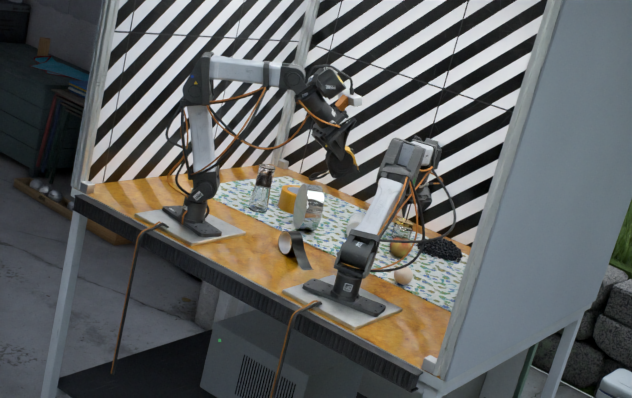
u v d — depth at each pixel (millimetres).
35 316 3714
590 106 2117
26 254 4252
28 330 3596
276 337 2963
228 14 2915
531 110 1852
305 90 2445
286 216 2834
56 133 5092
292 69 2411
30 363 3373
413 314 2346
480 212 2953
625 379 3805
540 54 1830
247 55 3058
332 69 2436
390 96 3095
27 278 4022
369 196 3184
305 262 2490
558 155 2067
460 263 2799
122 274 4285
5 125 5325
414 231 3007
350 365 2964
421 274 2629
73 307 3863
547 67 1836
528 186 1990
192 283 4371
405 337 2201
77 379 2903
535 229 2125
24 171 5311
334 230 2816
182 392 2973
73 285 2747
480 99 2912
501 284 2078
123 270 4329
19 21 6014
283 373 2823
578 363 4221
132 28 2622
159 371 3065
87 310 3866
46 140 5200
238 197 2907
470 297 1972
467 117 2944
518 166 1904
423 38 3003
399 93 3075
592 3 1900
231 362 2940
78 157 2628
